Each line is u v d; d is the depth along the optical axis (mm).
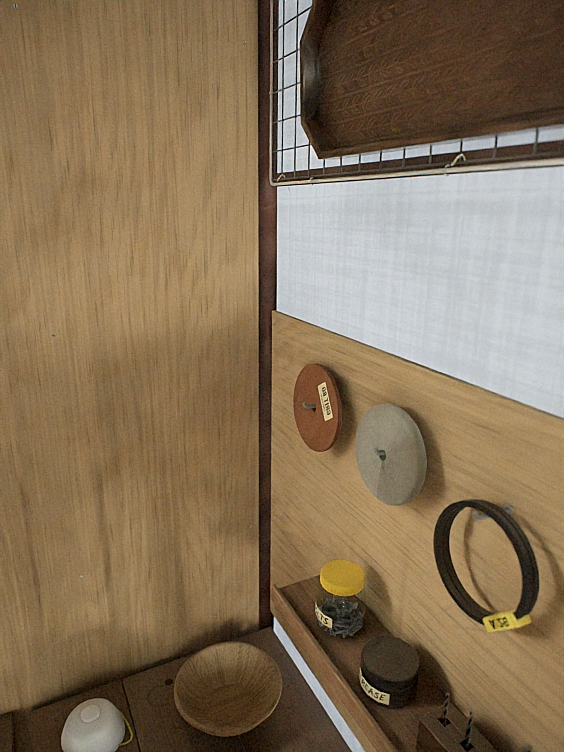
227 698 1135
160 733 1069
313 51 803
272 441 1176
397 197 733
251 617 1342
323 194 901
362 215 809
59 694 1156
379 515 839
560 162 501
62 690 1157
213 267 1053
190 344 1075
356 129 753
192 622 1264
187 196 994
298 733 1073
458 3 563
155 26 896
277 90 982
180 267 1024
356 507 897
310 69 809
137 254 982
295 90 910
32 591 1066
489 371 627
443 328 685
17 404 959
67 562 1083
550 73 486
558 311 538
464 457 658
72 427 1014
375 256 793
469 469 653
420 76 628
